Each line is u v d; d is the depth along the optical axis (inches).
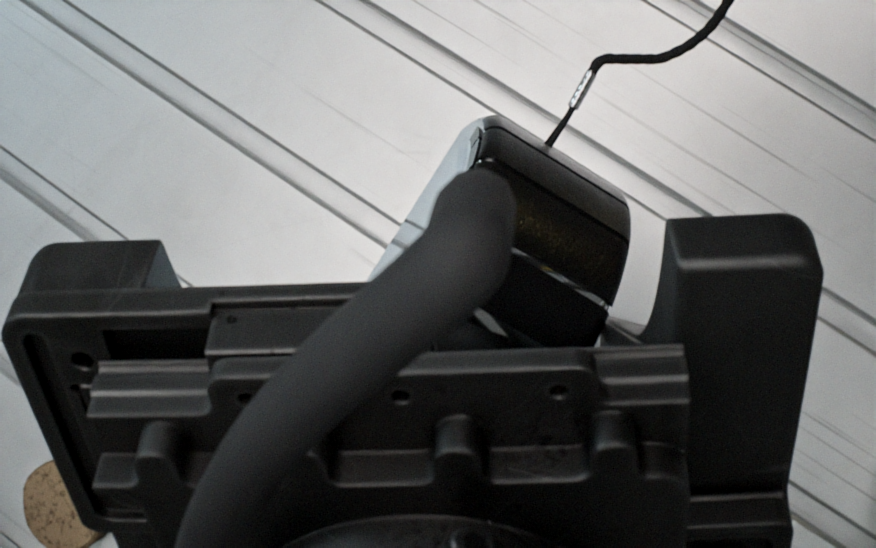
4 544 19.22
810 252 6.65
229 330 6.63
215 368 6.40
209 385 6.35
